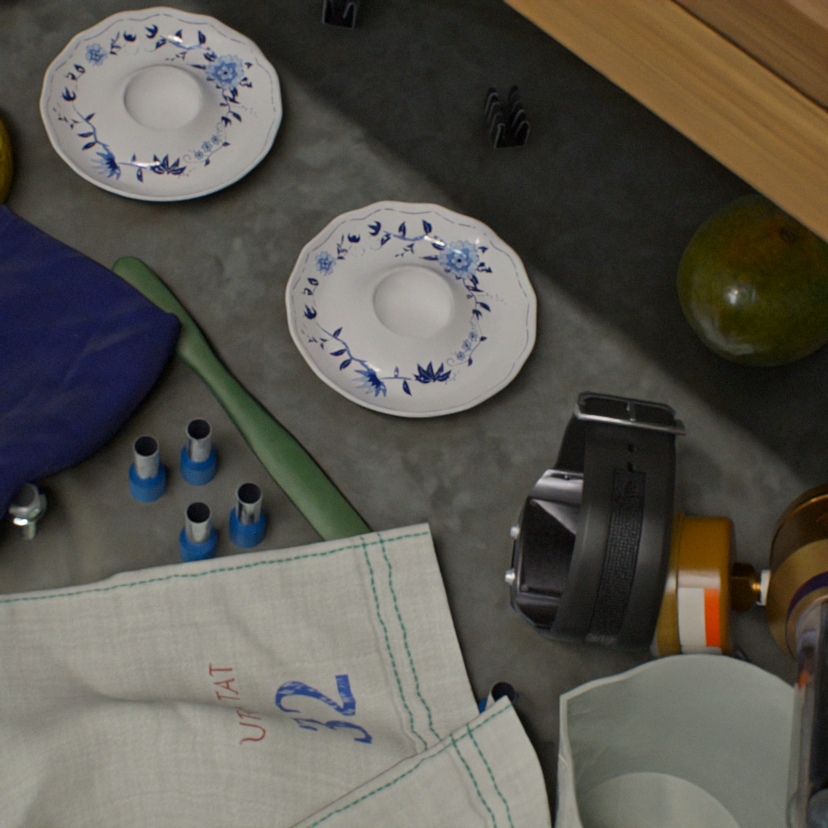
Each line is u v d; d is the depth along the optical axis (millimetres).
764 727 560
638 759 595
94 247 684
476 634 625
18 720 572
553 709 615
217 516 637
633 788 601
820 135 230
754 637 634
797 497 612
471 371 667
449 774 580
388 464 652
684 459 665
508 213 709
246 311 677
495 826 580
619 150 728
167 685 598
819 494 602
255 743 569
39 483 636
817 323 653
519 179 717
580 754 608
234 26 740
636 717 567
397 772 582
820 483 665
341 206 703
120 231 688
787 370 687
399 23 748
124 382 629
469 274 687
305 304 670
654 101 248
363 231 687
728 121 240
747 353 660
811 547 569
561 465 642
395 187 709
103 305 644
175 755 564
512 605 629
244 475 645
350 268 683
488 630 626
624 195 718
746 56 231
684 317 694
